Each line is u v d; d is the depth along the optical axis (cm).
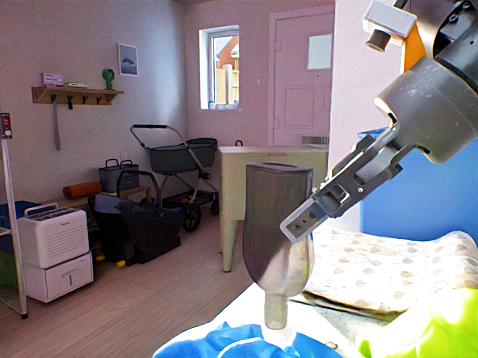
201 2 393.8
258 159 244.5
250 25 372.2
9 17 247.6
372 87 127.1
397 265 49.5
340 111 133.7
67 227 216.2
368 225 64.0
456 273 42.5
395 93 26.8
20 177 264.3
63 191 282.6
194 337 29.2
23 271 214.7
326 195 26.8
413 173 58.5
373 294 41.6
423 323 26.0
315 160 249.9
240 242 317.7
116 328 190.5
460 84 24.3
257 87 380.2
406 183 59.4
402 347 26.1
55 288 212.9
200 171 362.7
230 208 248.4
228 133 406.5
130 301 217.9
